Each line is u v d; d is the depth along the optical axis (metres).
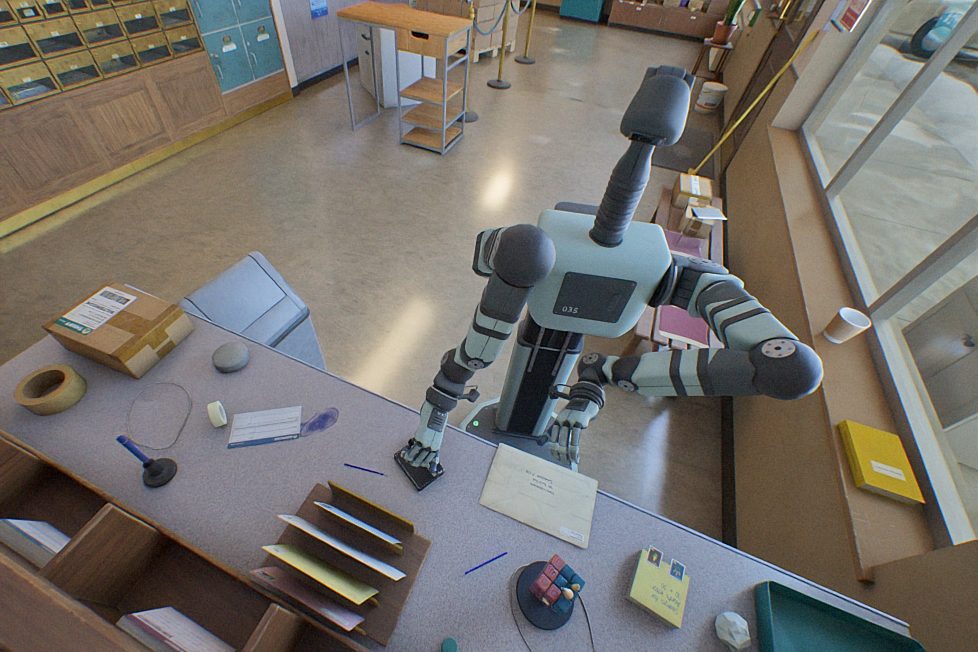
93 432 0.889
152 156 3.399
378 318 2.445
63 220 2.870
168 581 0.694
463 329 2.431
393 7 3.594
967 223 1.350
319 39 4.672
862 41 2.553
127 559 0.653
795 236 2.063
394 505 0.828
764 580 0.781
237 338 1.085
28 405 0.872
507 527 0.814
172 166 3.442
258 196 3.227
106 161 3.112
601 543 0.806
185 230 2.884
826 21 2.711
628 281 0.810
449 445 0.922
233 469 0.855
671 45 7.216
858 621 0.722
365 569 0.743
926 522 1.136
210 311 1.353
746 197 3.002
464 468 0.889
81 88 2.823
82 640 0.368
